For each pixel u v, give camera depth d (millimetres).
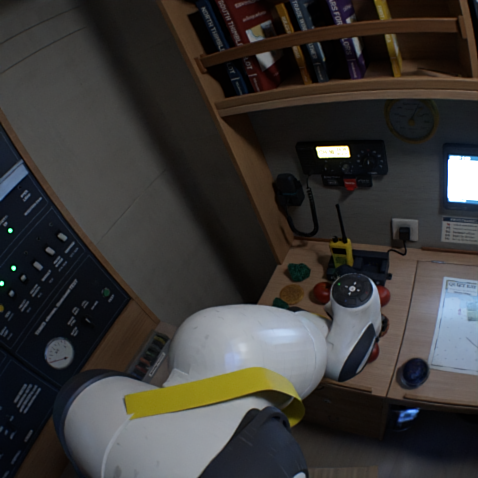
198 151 1273
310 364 271
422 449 1019
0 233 565
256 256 1625
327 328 507
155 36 933
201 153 1274
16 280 603
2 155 549
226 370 214
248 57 651
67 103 918
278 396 235
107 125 1068
